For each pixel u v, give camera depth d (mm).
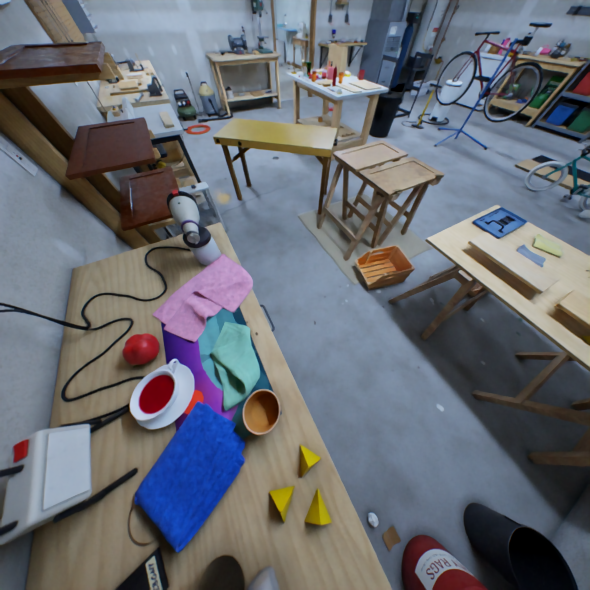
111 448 436
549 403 1254
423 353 1422
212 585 295
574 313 740
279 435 452
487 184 2733
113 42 3100
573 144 3533
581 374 1354
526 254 977
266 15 3644
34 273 581
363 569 348
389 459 1093
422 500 1005
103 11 2872
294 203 2431
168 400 447
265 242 2041
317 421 1187
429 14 4550
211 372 523
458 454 1109
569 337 756
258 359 545
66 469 341
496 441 1143
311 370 1348
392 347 1444
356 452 1108
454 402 1251
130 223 1010
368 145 1710
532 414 1220
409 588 811
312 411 1215
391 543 925
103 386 504
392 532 941
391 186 1352
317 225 2157
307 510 387
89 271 711
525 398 1033
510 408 1237
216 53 3645
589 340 743
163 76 3603
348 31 4392
